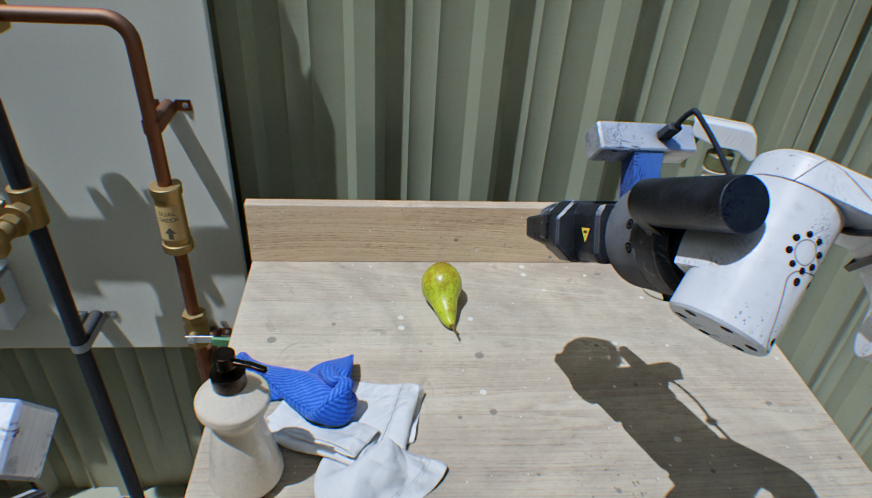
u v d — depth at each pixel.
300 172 1.034
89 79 0.839
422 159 1.034
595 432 0.713
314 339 0.815
